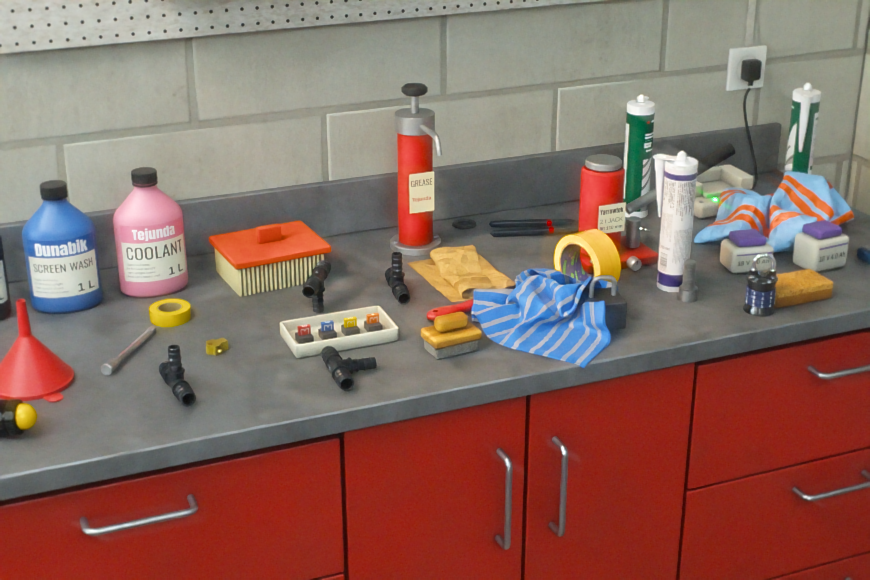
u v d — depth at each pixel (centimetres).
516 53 239.1
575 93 246.9
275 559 184.7
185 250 213.9
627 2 243.8
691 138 258.2
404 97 234.1
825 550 227.6
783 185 232.6
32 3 201.9
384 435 183.8
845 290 214.3
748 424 209.5
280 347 195.5
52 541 170.4
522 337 196.5
